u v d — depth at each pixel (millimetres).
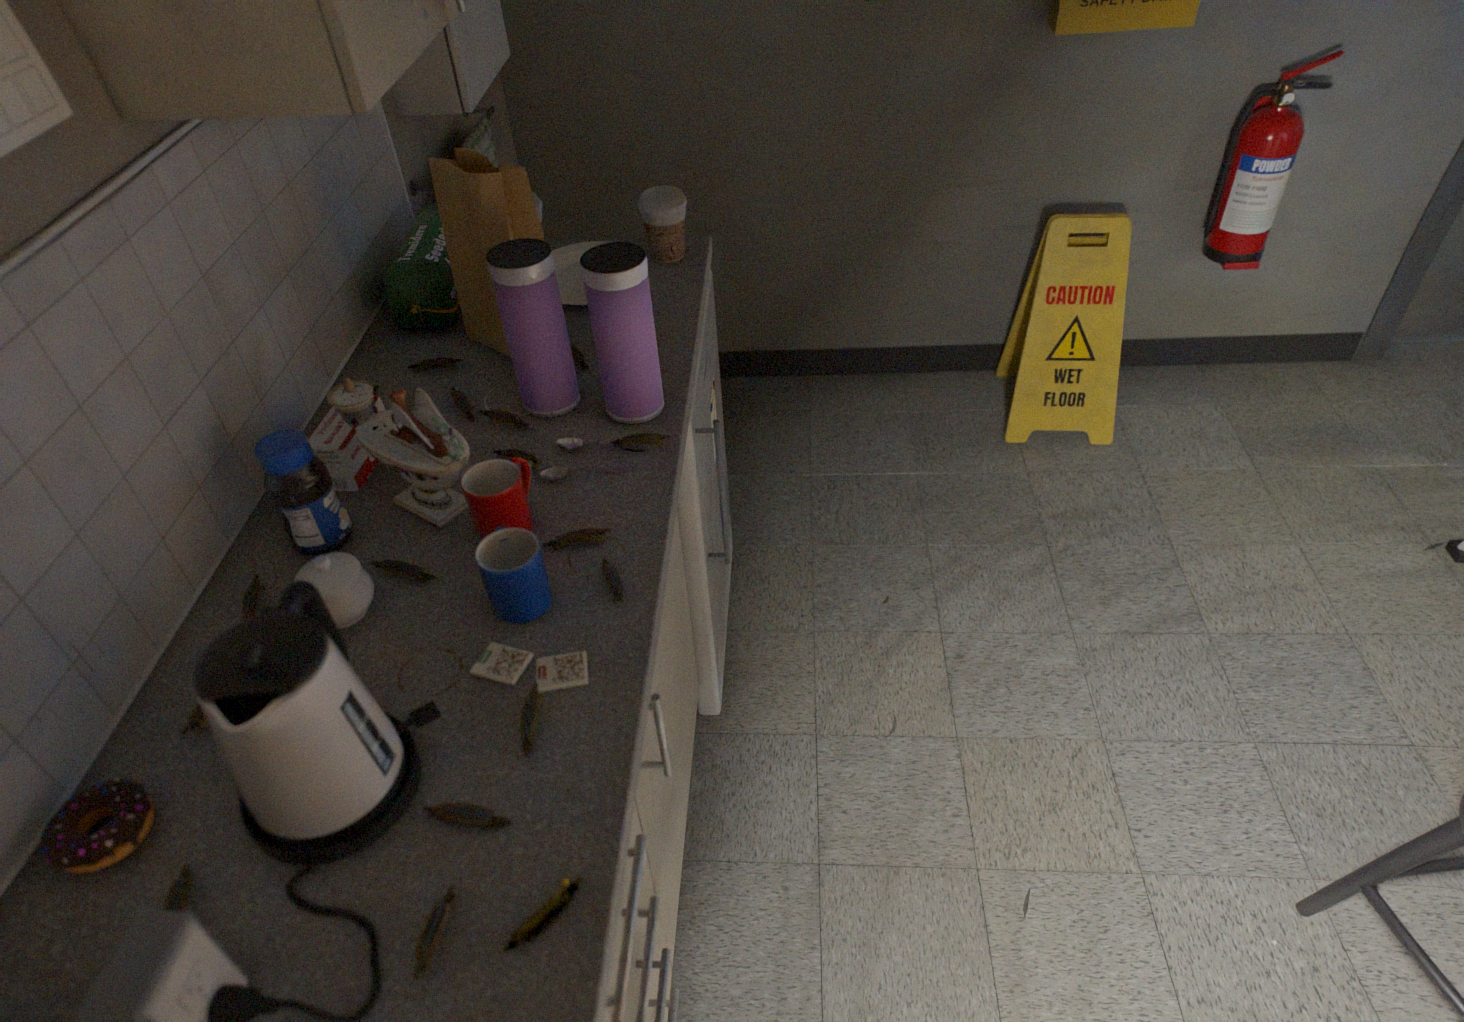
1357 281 2881
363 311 1777
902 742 2111
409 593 1264
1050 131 2640
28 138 1041
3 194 1009
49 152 1067
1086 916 1807
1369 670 2180
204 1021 825
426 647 1192
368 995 883
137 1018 758
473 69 1964
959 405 3018
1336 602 2331
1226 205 2621
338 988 890
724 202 2821
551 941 909
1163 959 1742
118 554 1142
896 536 2596
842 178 2755
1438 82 2528
